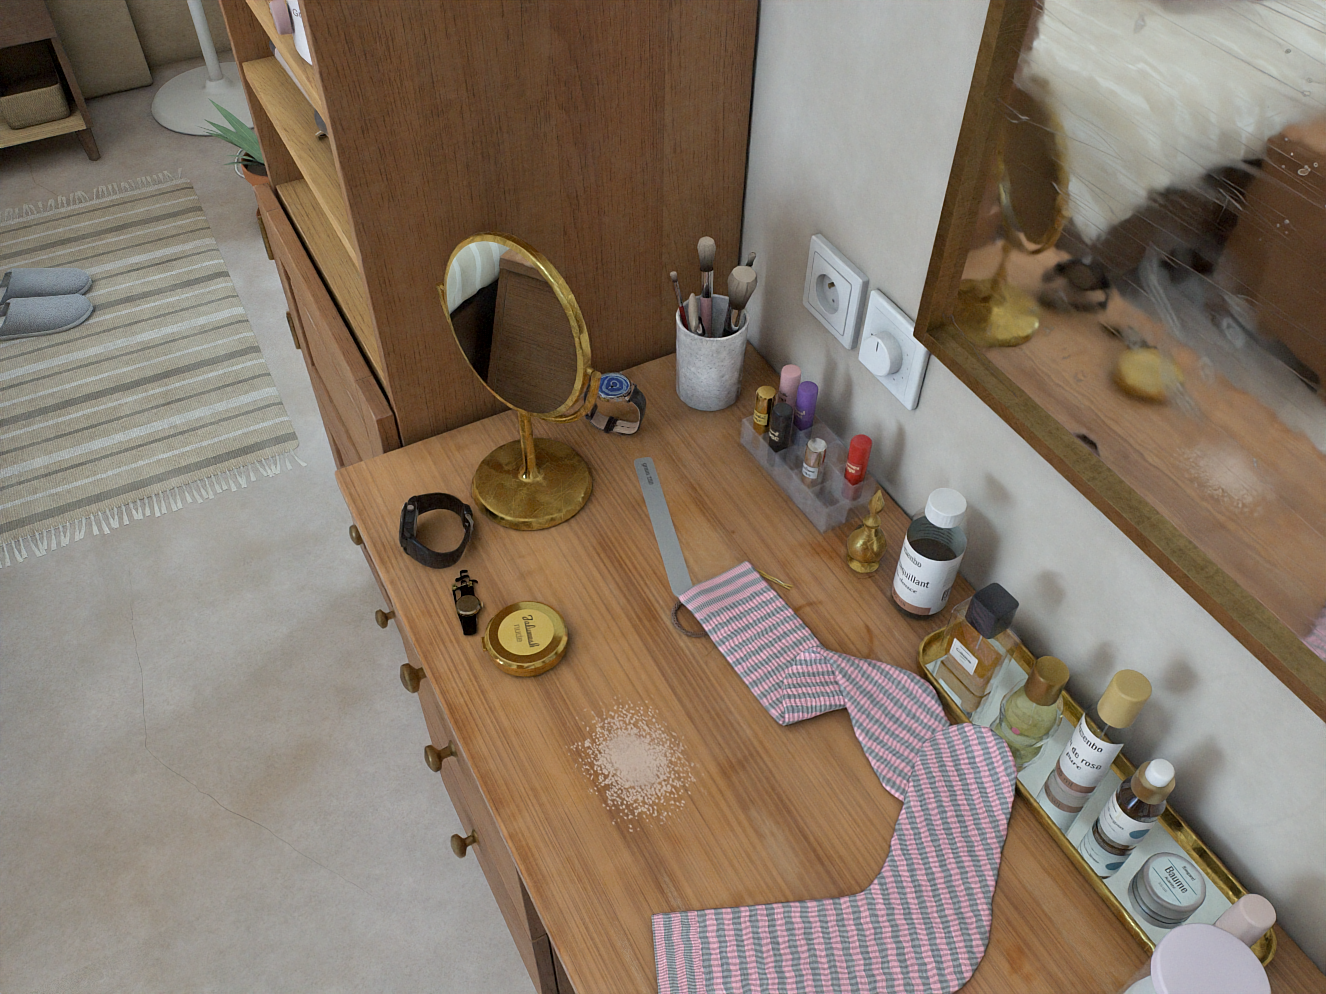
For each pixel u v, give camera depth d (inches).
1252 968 25.05
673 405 46.00
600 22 36.36
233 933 60.58
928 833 33.23
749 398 46.35
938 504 35.31
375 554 40.46
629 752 35.10
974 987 30.37
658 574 39.98
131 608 75.27
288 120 45.94
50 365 91.64
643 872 32.48
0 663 72.16
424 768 67.49
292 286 54.69
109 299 97.66
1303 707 28.24
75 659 72.45
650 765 34.80
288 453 85.41
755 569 40.03
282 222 52.05
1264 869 31.60
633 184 41.54
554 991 52.96
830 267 40.24
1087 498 30.95
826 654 36.44
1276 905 31.67
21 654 72.66
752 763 34.92
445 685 36.71
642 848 32.97
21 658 72.45
